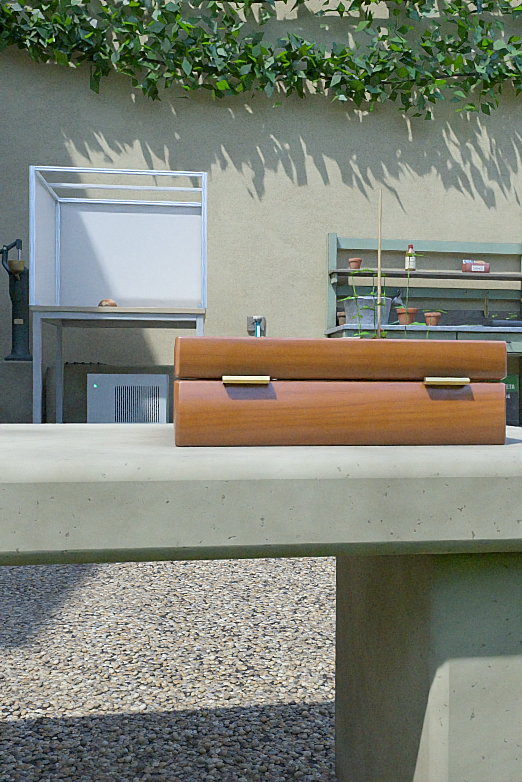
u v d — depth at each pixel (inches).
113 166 176.41
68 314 130.89
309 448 22.58
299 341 23.16
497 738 21.99
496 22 183.92
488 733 21.94
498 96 190.11
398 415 23.67
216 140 179.85
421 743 22.80
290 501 19.36
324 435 23.33
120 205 154.28
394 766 25.50
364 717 29.39
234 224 180.83
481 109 182.58
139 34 173.73
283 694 44.24
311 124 183.19
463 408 23.98
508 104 190.54
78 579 69.13
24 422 158.31
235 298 181.18
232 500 19.13
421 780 22.80
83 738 38.73
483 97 189.54
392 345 23.60
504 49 186.16
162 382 138.78
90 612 59.43
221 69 173.78
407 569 24.17
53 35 167.54
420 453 21.30
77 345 175.89
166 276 155.46
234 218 180.81
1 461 18.74
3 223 172.99
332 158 184.10
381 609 27.10
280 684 45.67
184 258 155.77
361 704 29.85
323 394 23.30
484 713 21.91
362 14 184.61
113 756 36.91
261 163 181.54
